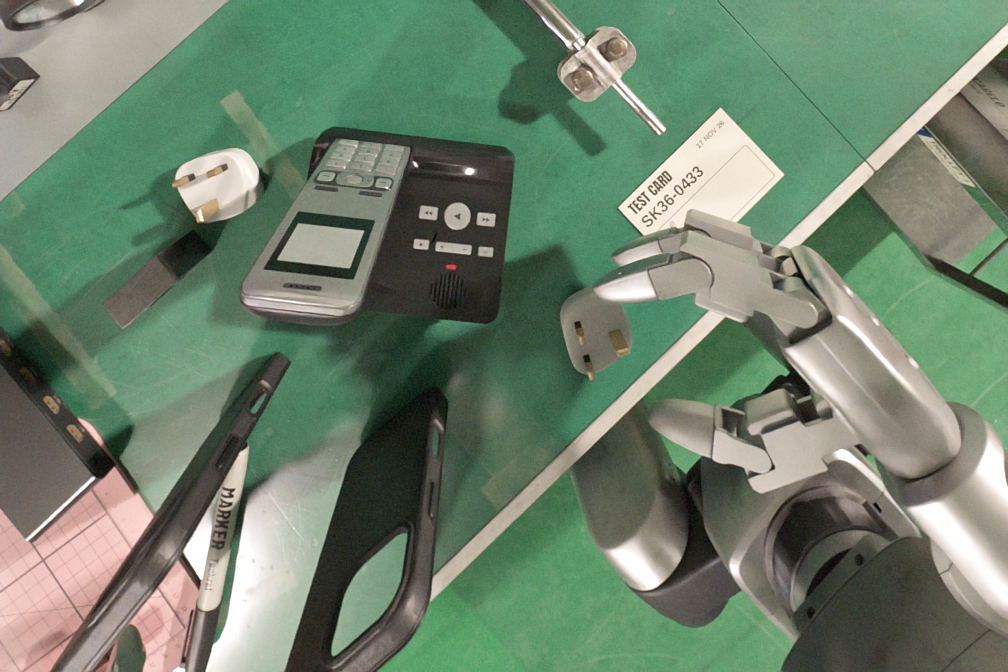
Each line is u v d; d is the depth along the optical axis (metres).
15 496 0.360
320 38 0.400
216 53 0.398
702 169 0.399
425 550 0.264
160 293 0.345
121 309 0.344
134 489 0.382
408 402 0.389
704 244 0.276
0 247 0.389
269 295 0.232
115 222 0.391
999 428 1.179
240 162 0.380
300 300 0.231
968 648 0.286
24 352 0.386
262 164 0.395
